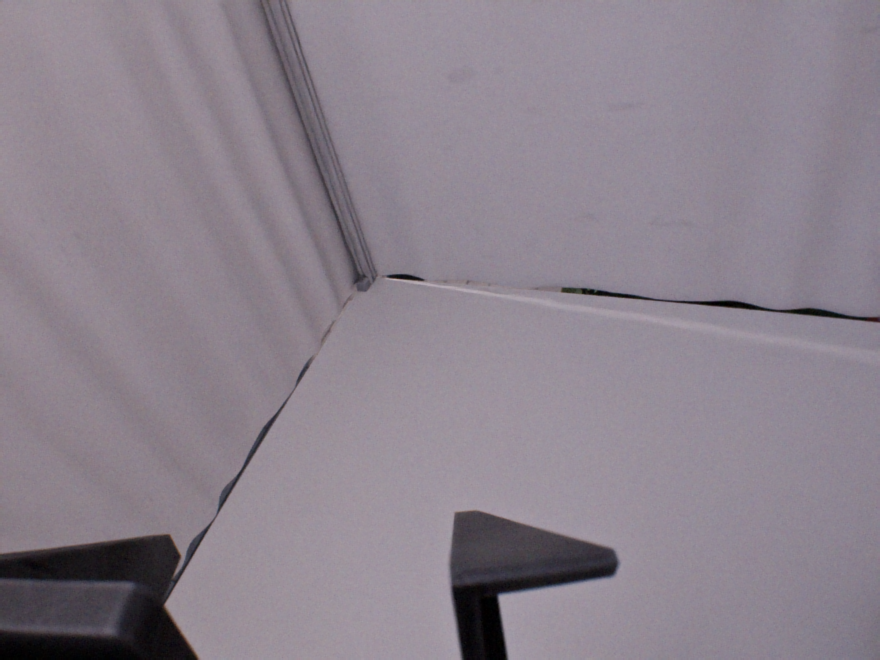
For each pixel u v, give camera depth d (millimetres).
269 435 719
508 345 757
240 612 547
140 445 530
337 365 791
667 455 590
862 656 400
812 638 423
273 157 678
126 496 525
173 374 569
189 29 531
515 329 776
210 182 593
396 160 747
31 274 415
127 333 509
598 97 599
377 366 775
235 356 661
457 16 580
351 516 611
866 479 514
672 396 644
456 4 570
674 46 526
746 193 619
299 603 545
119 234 490
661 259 717
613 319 754
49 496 443
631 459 596
